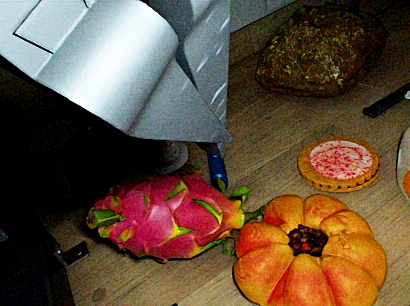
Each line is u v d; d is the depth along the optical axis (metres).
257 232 0.264
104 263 0.332
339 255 0.232
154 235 0.257
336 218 0.250
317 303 0.214
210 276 0.287
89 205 0.412
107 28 0.053
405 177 0.282
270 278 0.239
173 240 0.261
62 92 0.051
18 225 0.329
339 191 0.314
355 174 0.309
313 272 0.224
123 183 0.428
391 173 0.316
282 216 0.273
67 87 0.051
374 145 0.351
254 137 0.423
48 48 0.052
